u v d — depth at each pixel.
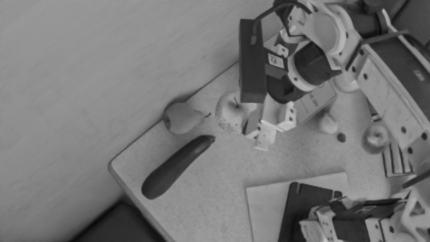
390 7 1.002
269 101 0.417
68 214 0.655
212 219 0.582
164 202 0.588
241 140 0.649
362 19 0.246
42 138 0.369
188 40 0.481
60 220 0.642
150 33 0.389
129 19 0.333
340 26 0.246
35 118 0.328
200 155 0.630
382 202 0.329
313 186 0.598
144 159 0.618
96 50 0.331
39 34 0.242
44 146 0.386
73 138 0.437
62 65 0.303
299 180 0.611
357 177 0.633
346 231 0.337
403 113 0.199
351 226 0.322
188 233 0.568
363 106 0.705
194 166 0.621
